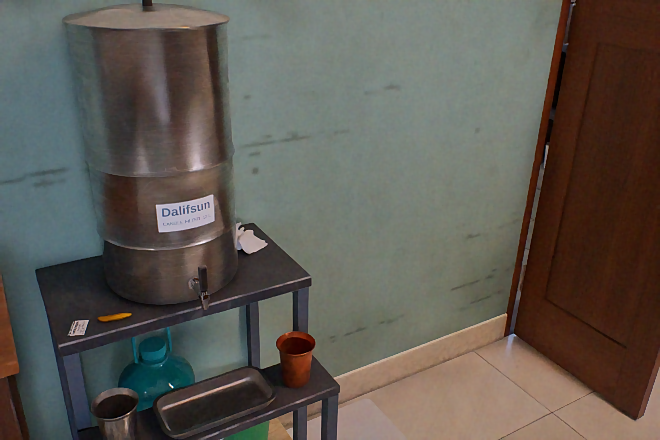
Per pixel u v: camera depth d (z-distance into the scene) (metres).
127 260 1.029
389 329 1.790
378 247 1.636
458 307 1.922
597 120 1.673
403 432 1.697
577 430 1.721
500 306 2.040
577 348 1.891
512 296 2.051
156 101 0.908
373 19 1.354
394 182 1.576
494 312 2.036
